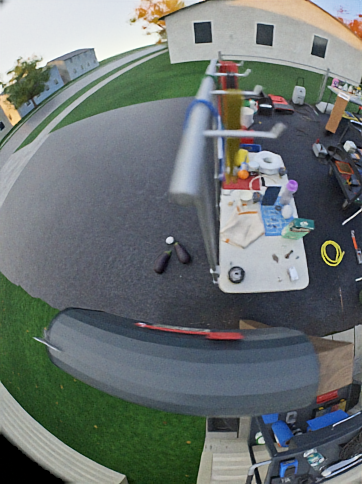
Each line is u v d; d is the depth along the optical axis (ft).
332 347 0.658
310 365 0.561
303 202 5.917
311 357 0.596
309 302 4.169
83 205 6.213
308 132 8.433
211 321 4.090
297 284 2.269
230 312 4.202
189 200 0.581
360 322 3.572
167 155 7.436
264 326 2.280
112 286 4.548
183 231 5.476
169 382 0.543
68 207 6.215
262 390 0.508
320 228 5.353
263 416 2.114
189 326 4.023
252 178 3.306
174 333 0.881
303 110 10.086
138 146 8.010
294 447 0.734
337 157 7.321
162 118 9.472
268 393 0.494
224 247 2.619
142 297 4.417
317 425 1.161
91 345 0.619
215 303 4.342
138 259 5.014
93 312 1.016
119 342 0.685
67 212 6.072
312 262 4.777
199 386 0.536
